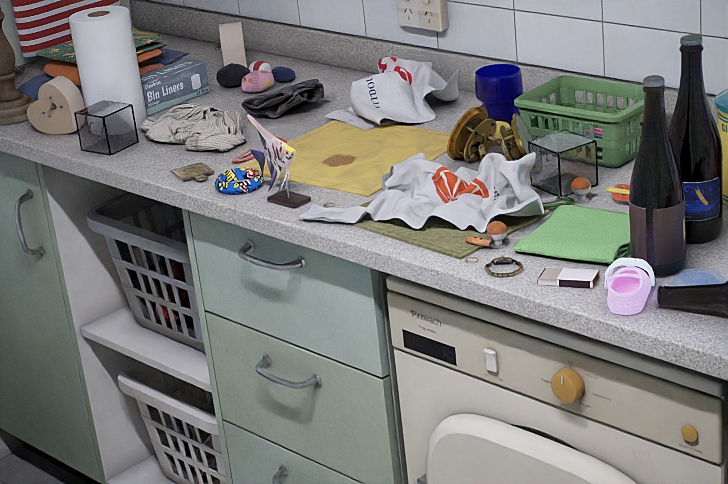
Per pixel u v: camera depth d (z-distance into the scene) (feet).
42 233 9.828
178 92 9.722
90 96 9.231
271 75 9.772
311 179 8.155
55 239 9.730
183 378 9.275
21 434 11.199
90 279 9.991
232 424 8.989
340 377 8.009
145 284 10.346
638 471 6.670
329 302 7.837
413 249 7.168
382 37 9.779
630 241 6.642
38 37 10.589
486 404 7.254
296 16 10.323
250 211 7.849
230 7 10.814
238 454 9.054
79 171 8.938
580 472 6.782
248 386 8.698
